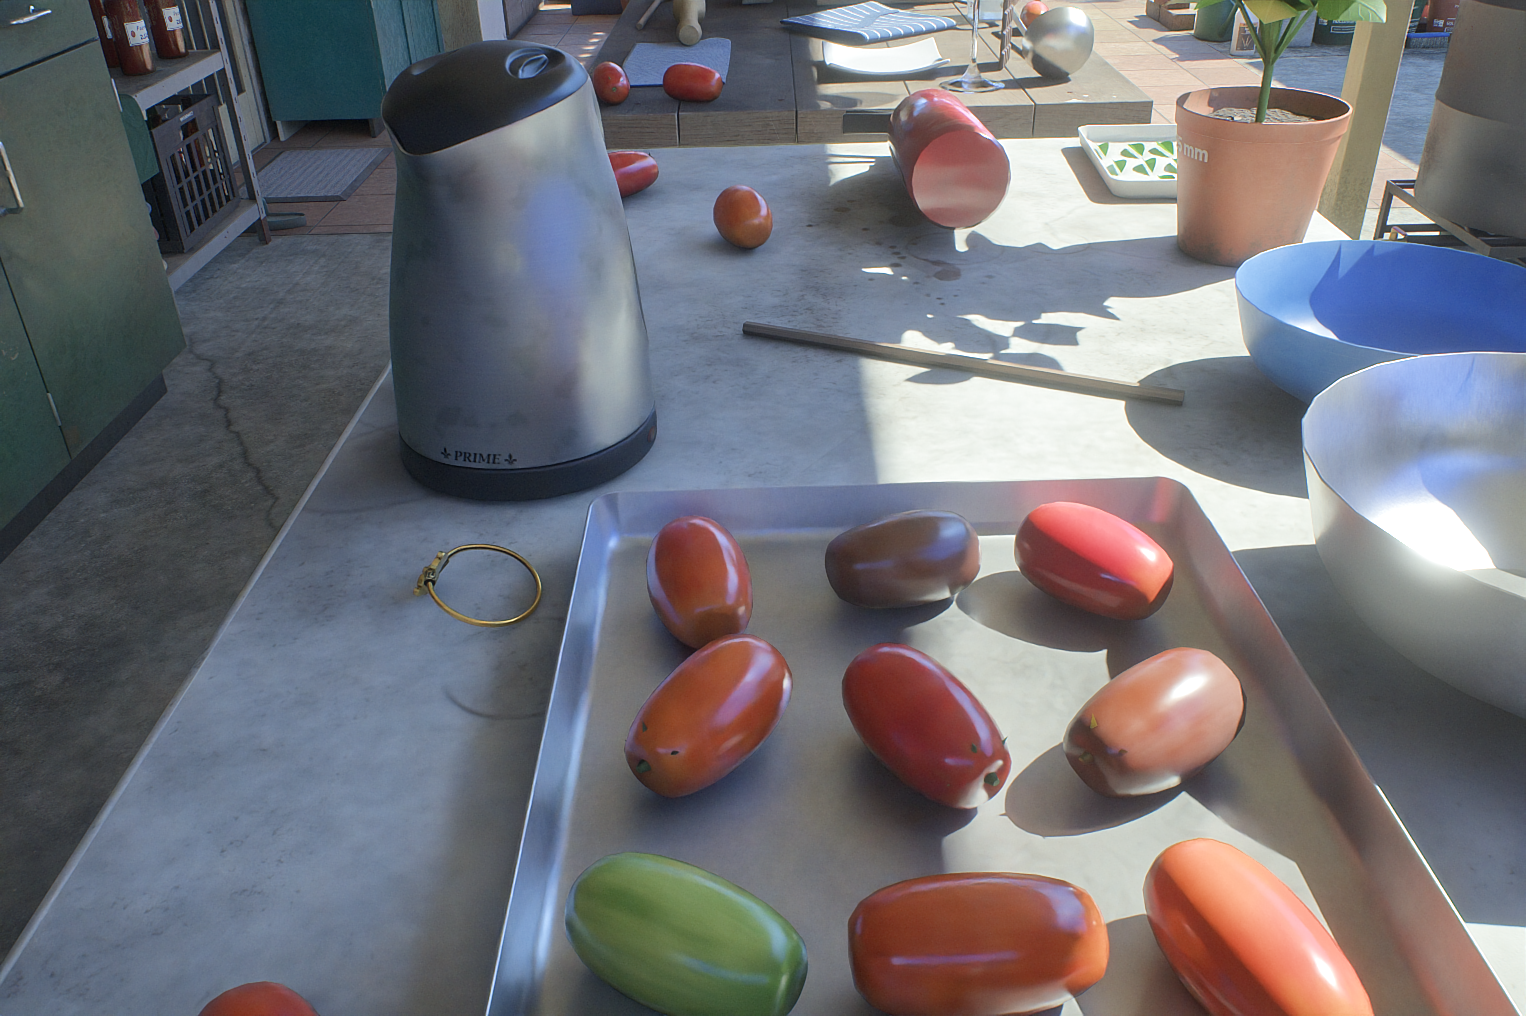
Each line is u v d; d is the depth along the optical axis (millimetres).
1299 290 803
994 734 451
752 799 473
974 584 594
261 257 3373
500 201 608
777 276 971
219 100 4108
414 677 547
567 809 469
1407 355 646
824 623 570
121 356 2319
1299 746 483
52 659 1827
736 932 370
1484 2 2572
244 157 3373
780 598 588
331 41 4315
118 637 1870
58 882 451
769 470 700
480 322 628
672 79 1482
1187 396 768
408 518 665
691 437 738
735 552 554
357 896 440
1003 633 559
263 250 3424
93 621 1908
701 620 530
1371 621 498
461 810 475
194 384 2661
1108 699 461
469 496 671
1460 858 441
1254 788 471
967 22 1920
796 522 631
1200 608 571
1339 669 534
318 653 564
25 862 1480
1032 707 515
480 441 652
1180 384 783
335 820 472
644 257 1017
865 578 552
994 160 966
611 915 380
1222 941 367
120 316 2318
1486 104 2610
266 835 466
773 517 630
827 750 496
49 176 2100
